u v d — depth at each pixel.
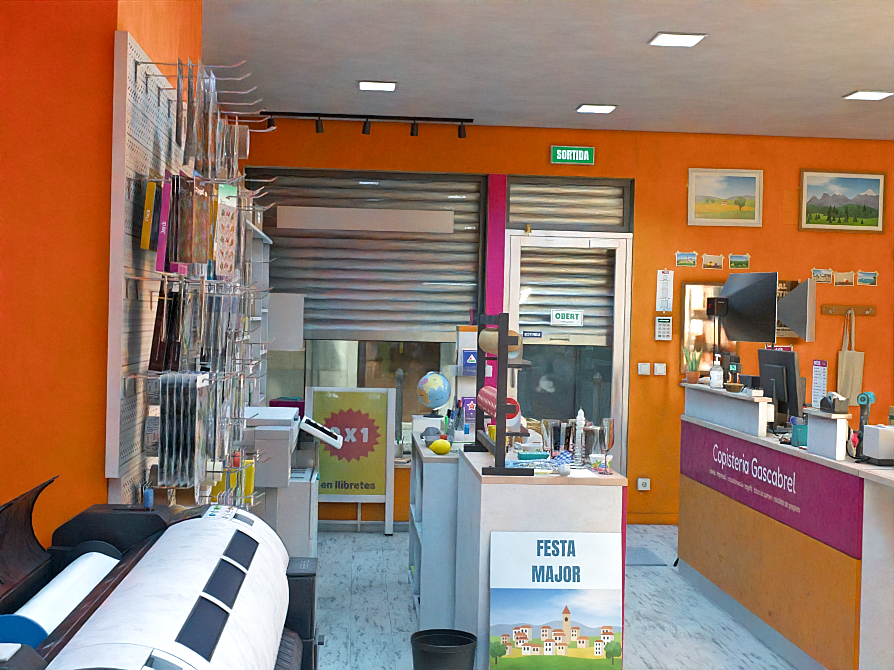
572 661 4.510
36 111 2.714
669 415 8.918
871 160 9.003
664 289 8.902
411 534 6.739
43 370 2.722
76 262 2.724
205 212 2.773
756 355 8.959
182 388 2.693
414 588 6.151
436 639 4.618
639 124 8.584
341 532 8.274
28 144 2.713
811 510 5.124
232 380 3.591
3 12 2.706
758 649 5.561
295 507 5.012
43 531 2.726
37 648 1.738
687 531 7.001
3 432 2.717
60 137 2.718
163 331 2.722
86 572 2.366
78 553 2.536
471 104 7.944
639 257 8.888
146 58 2.932
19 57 2.710
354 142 8.729
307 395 8.244
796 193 8.965
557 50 6.285
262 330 8.135
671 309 8.909
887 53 6.166
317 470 5.426
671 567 7.370
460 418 6.540
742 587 5.999
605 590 4.554
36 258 2.718
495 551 4.542
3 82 2.708
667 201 8.897
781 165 8.955
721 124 8.496
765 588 5.667
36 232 2.717
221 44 6.340
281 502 5.007
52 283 2.721
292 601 2.584
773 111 7.926
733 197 8.922
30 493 2.411
